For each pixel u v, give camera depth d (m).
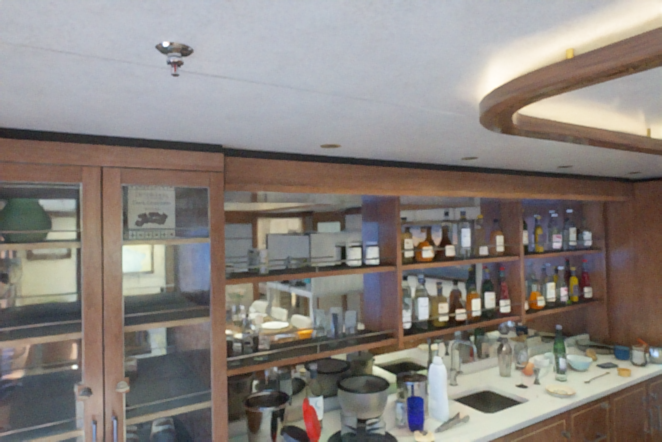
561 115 1.266
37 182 1.300
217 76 0.889
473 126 1.386
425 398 2.179
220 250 1.569
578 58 0.716
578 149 1.871
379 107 1.141
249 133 1.424
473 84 0.967
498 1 0.607
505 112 0.936
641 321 3.141
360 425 2.069
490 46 0.761
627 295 3.217
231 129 1.361
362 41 0.730
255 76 0.888
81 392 1.338
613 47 0.670
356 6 0.613
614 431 2.520
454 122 1.327
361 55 0.790
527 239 2.931
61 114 1.147
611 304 3.312
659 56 0.632
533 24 0.680
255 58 0.794
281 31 0.686
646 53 0.632
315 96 1.033
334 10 0.623
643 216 3.124
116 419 1.353
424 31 0.697
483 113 0.951
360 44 0.742
